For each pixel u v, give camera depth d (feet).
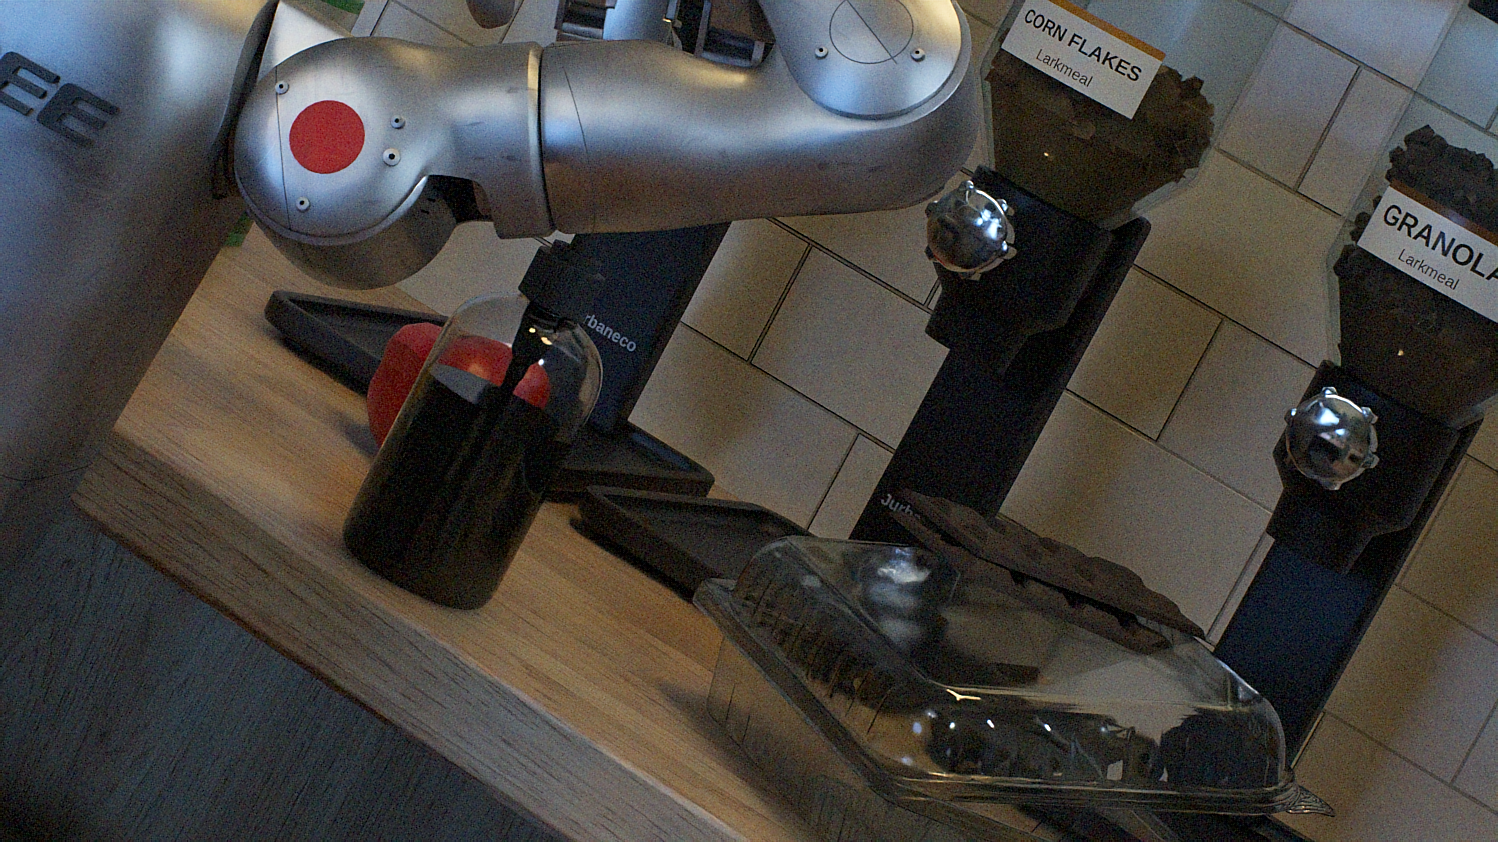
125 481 5.578
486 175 4.611
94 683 7.885
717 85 4.613
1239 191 7.097
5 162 4.568
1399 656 6.937
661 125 4.586
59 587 7.928
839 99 4.584
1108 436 7.167
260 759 7.730
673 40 6.639
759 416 7.431
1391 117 6.995
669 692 5.731
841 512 7.358
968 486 6.841
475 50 4.662
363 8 7.804
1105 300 6.782
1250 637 6.632
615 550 6.456
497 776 5.329
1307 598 6.600
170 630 7.823
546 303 5.503
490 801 7.533
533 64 4.634
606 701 5.501
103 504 5.590
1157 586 7.116
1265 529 6.422
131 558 7.867
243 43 4.609
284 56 4.656
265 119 4.608
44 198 4.570
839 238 7.389
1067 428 7.198
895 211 7.349
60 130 4.550
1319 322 7.027
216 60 4.586
